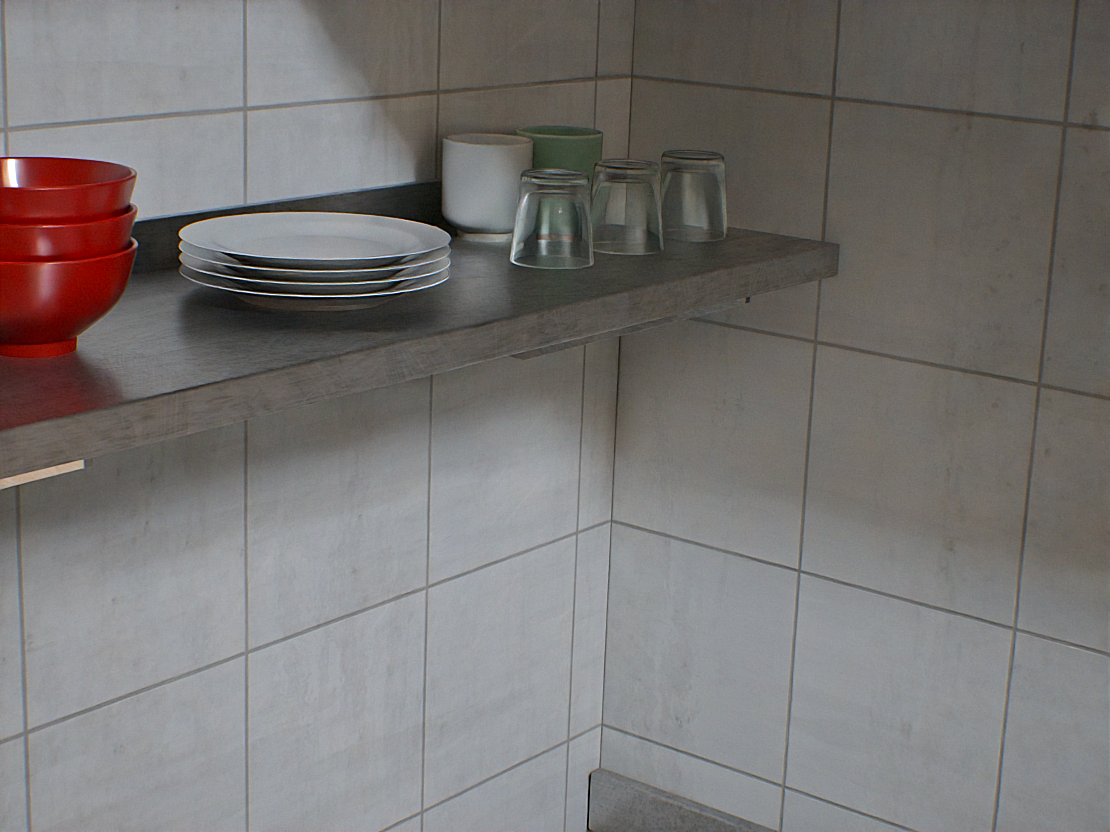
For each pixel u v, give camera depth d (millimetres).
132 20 1304
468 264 1409
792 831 1781
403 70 1514
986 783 1650
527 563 1756
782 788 1779
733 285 1441
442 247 1295
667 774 1857
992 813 1652
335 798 1611
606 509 1836
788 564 1732
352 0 1458
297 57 1426
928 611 1655
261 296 1220
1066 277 1527
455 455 1649
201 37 1352
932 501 1634
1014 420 1576
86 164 1143
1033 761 1620
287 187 1442
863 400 1657
